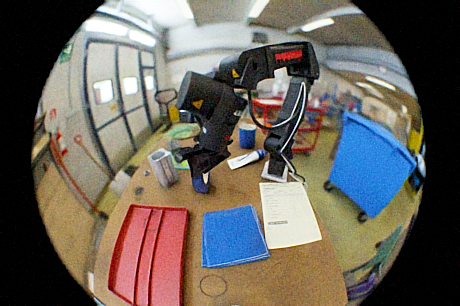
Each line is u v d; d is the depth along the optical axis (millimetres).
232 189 371
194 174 274
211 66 3914
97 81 953
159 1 801
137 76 2151
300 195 325
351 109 2757
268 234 241
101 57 783
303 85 260
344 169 956
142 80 2410
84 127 904
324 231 212
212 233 243
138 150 2511
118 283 81
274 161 367
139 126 2573
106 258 126
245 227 251
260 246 210
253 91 3947
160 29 2377
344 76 3805
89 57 495
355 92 4240
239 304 108
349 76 3299
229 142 310
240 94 4035
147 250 192
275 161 365
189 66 3815
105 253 137
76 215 488
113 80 1368
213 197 347
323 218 992
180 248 212
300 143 1998
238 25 2925
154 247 200
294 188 352
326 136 2769
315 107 1541
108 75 1179
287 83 4385
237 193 356
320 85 4328
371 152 597
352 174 856
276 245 215
